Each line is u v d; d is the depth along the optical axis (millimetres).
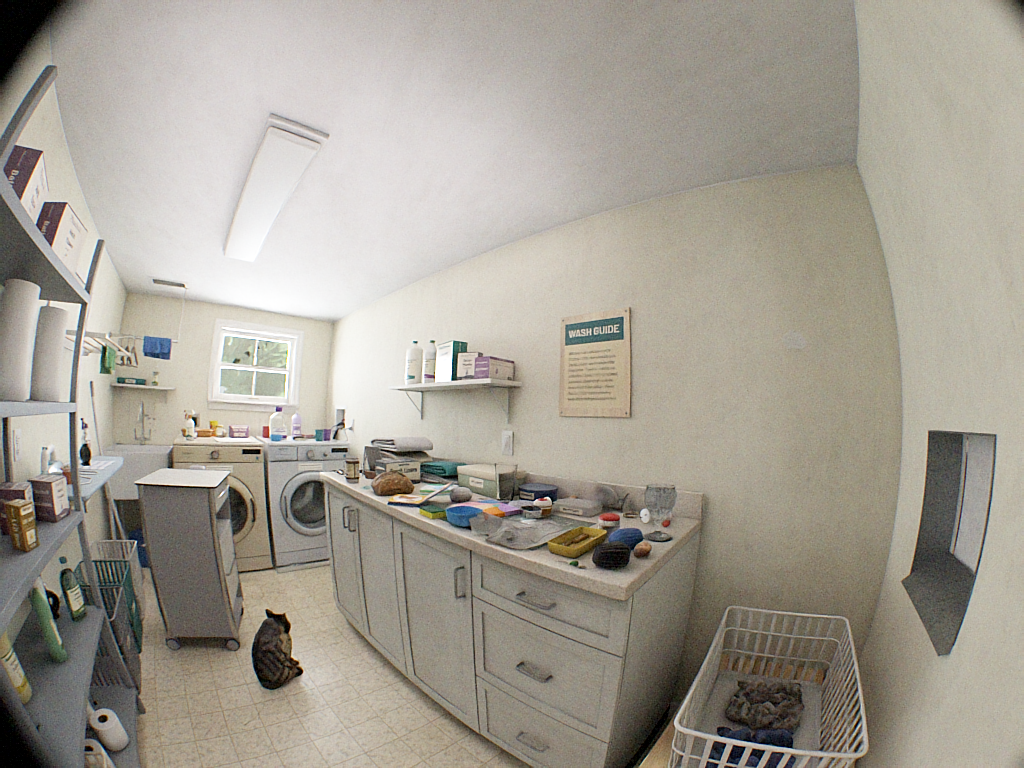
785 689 671
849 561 804
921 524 532
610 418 1379
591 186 1255
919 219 463
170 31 254
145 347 1645
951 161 261
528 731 803
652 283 1295
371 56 594
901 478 722
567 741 720
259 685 962
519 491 1386
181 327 2105
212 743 547
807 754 310
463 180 1220
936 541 496
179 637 1012
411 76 690
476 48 620
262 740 679
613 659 671
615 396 1363
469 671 953
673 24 509
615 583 667
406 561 1183
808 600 865
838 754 278
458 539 958
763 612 847
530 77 727
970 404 354
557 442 1525
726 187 1108
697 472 1158
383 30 520
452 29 552
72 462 516
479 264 1910
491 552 877
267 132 720
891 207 611
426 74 691
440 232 1639
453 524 1047
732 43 522
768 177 1006
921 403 599
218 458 1874
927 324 533
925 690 269
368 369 2668
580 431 1459
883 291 784
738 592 1018
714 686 822
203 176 863
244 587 1738
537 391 1606
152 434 1900
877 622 662
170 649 896
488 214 1485
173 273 1608
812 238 926
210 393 2334
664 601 848
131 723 340
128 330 1706
